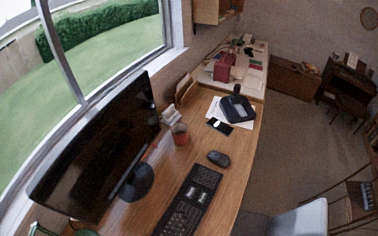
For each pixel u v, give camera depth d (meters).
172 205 0.536
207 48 1.447
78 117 0.541
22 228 0.240
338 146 1.473
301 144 1.565
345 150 1.410
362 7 0.835
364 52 1.243
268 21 1.940
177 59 0.993
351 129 1.650
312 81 1.855
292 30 1.833
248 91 1.029
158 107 0.976
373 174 1.036
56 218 0.404
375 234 0.529
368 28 0.952
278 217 0.616
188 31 0.988
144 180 0.610
